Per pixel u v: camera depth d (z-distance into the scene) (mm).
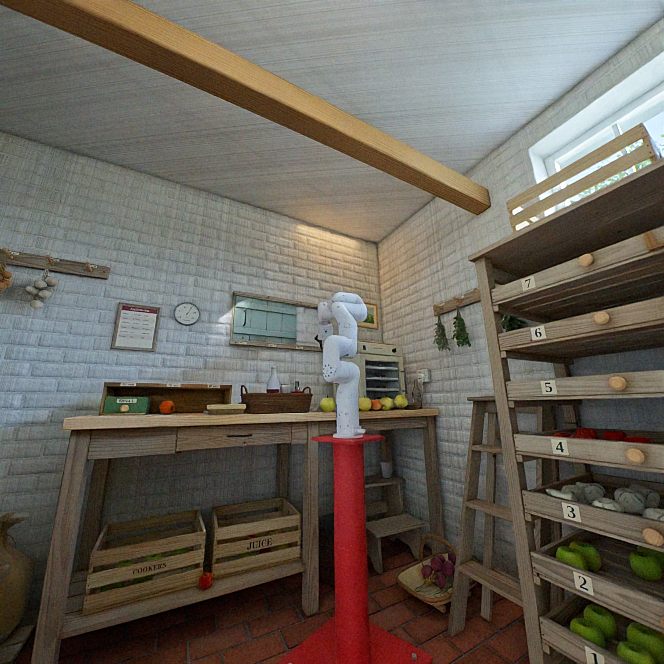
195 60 927
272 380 1776
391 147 1324
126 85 1302
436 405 1865
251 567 1246
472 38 1146
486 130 1553
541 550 852
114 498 1394
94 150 1640
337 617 987
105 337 1529
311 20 1088
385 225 2406
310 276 2246
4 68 1208
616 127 1297
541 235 955
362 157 1317
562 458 799
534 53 1194
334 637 1092
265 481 1750
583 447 758
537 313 1139
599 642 720
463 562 1203
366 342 1837
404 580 1357
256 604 1300
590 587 707
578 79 1291
